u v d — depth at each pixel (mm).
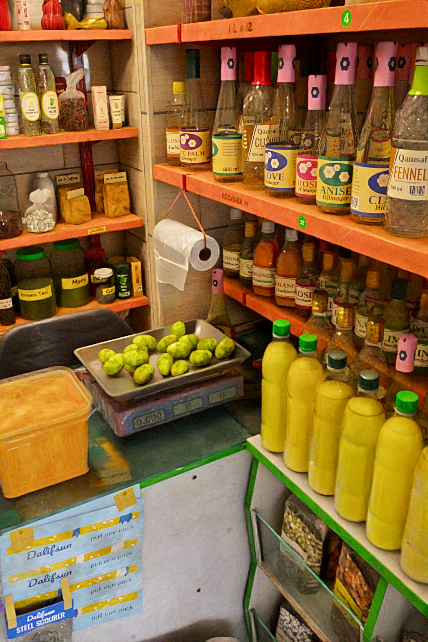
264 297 1548
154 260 1632
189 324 1560
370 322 1075
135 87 2417
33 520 1109
